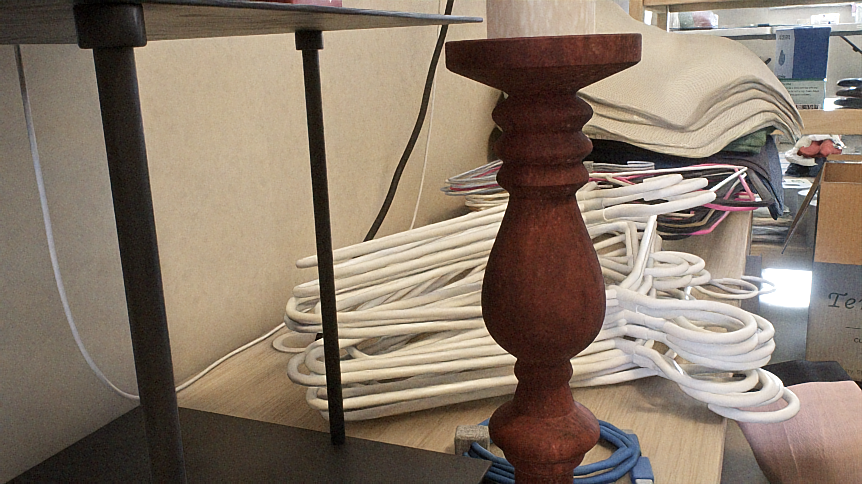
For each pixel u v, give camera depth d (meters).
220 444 0.439
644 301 0.510
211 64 0.586
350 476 0.400
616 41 0.262
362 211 0.821
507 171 0.294
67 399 0.480
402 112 0.898
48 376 0.466
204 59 0.578
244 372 0.583
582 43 0.257
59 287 0.441
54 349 0.469
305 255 0.723
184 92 0.561
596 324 0.299
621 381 0.530
